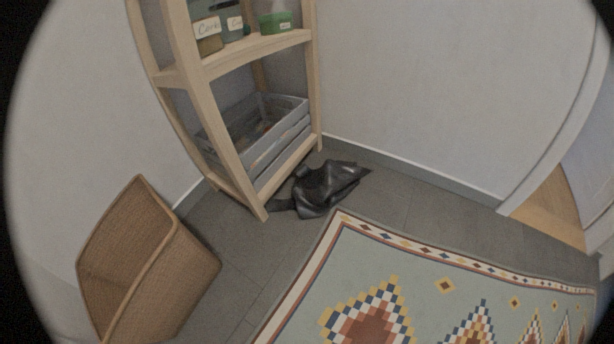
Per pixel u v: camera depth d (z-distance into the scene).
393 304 0.397
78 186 0.205
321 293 0.435
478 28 0.262
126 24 0.197
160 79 0.295
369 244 0.524
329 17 0.441
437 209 0.592
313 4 0.395
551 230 0.403
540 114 0.269
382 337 0.338
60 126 0.126
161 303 0.252
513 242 0.444
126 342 0.128
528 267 0.355
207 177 0.618
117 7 0.143
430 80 0.434
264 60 0.665
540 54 0.180
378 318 0.376
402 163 0.681
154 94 0.375
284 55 0.609
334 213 0.603
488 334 0.258
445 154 0.562
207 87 0.264
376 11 0.372
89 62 0.152
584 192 0.348
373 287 0.437
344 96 0.622
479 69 0.330
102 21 0.128
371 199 0.641
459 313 0.338
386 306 0.396
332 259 0.500
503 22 0.206
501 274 0.376
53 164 0.118
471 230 0.517
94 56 0.159
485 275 0.393
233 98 0.661
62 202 0.150
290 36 0.388
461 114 0.443
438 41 0.348
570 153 0.552
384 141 0.669
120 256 0.321
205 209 0.627
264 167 0.535
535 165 0.355
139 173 0.380
